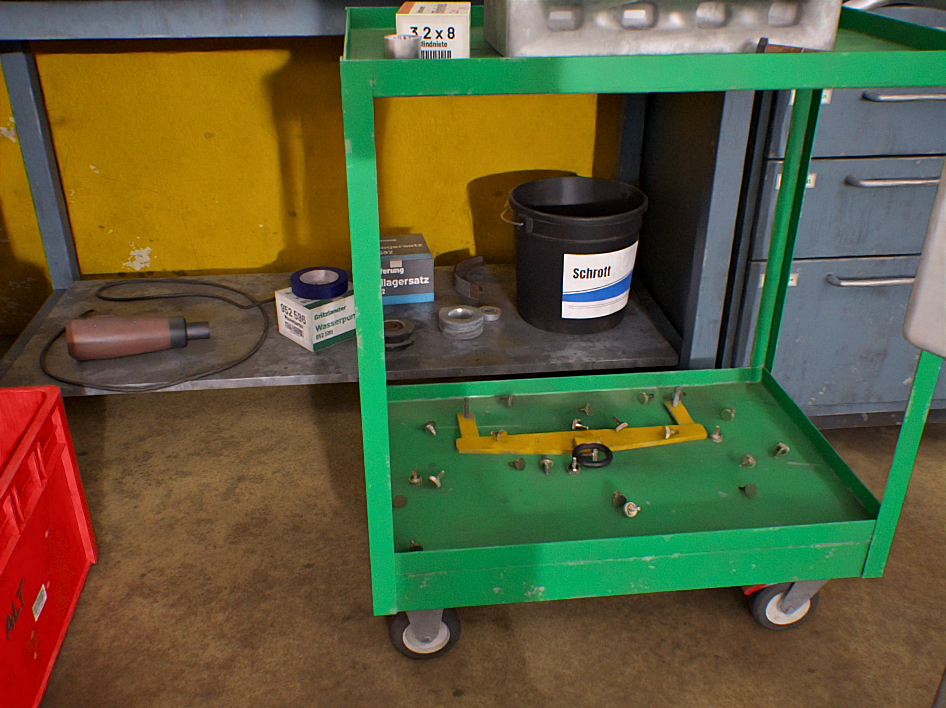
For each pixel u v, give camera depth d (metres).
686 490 1.300
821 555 1.211
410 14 0.920
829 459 1.356
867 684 1.237
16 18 1.278
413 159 2.111
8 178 2.030
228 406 1.898
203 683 1.237
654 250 2.047
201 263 2.172
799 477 1.330
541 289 1.767
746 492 1.281
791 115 1.373
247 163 2.073
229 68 1.973
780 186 1.424
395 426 1.454
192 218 2.119
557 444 1.393
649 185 2.061
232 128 2.033
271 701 1.209
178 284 2.023
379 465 1.062
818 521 1.237
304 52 1.975
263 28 1.319
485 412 1.493
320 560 1.463
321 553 1.479
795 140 1.391
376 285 0.956
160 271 2.170
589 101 2.093
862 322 1.653
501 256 2.249
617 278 1.755
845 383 1.711
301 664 1.267
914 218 1.566
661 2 1.014
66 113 1.980
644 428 1.434
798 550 1.203
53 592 1.273
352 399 1.925
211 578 1.425
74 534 1.376
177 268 2.171
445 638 1.262
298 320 1.730
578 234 1.678
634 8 1.037
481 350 1.737
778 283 1.504
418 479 1.309
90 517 1.423
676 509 1.261
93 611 1.359
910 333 0.145
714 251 1.561
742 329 1.631
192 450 1.749
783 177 1.417
